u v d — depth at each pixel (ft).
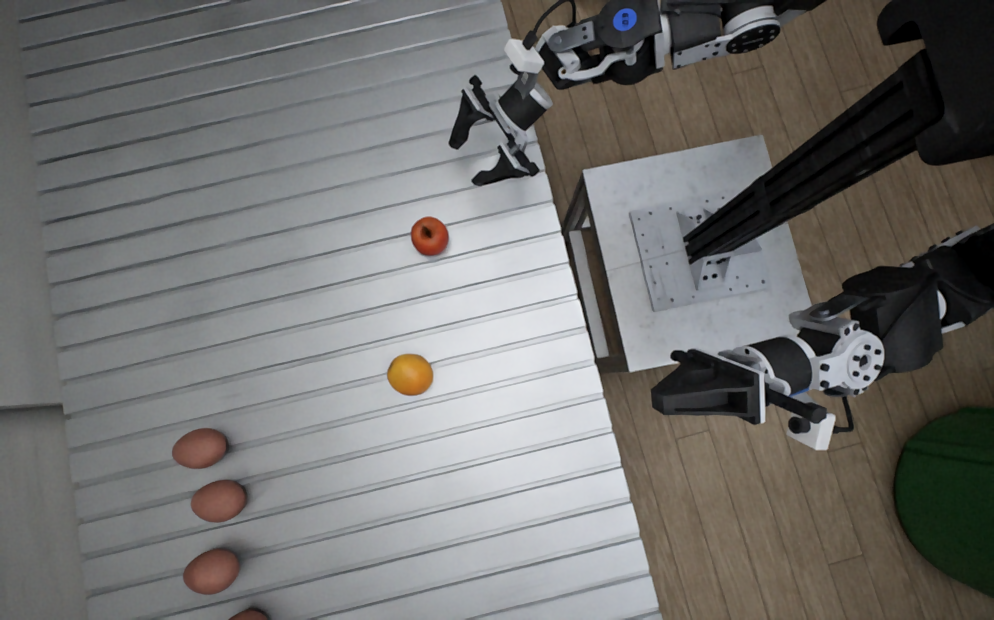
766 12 1.786
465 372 2.575
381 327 2.610
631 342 3.358
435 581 2.446
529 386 2.562
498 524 2.477
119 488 2.519
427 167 2.755
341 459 2.564
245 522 2.491
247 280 2.650
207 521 2.494
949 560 4.191
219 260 2.666
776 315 3.371
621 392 4.846
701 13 1.836
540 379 2.566
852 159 1.784
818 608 4.576
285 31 2.833
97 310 2.678
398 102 2.770
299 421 2.552
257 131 2.757
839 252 5.000
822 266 4.984
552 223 2.672
